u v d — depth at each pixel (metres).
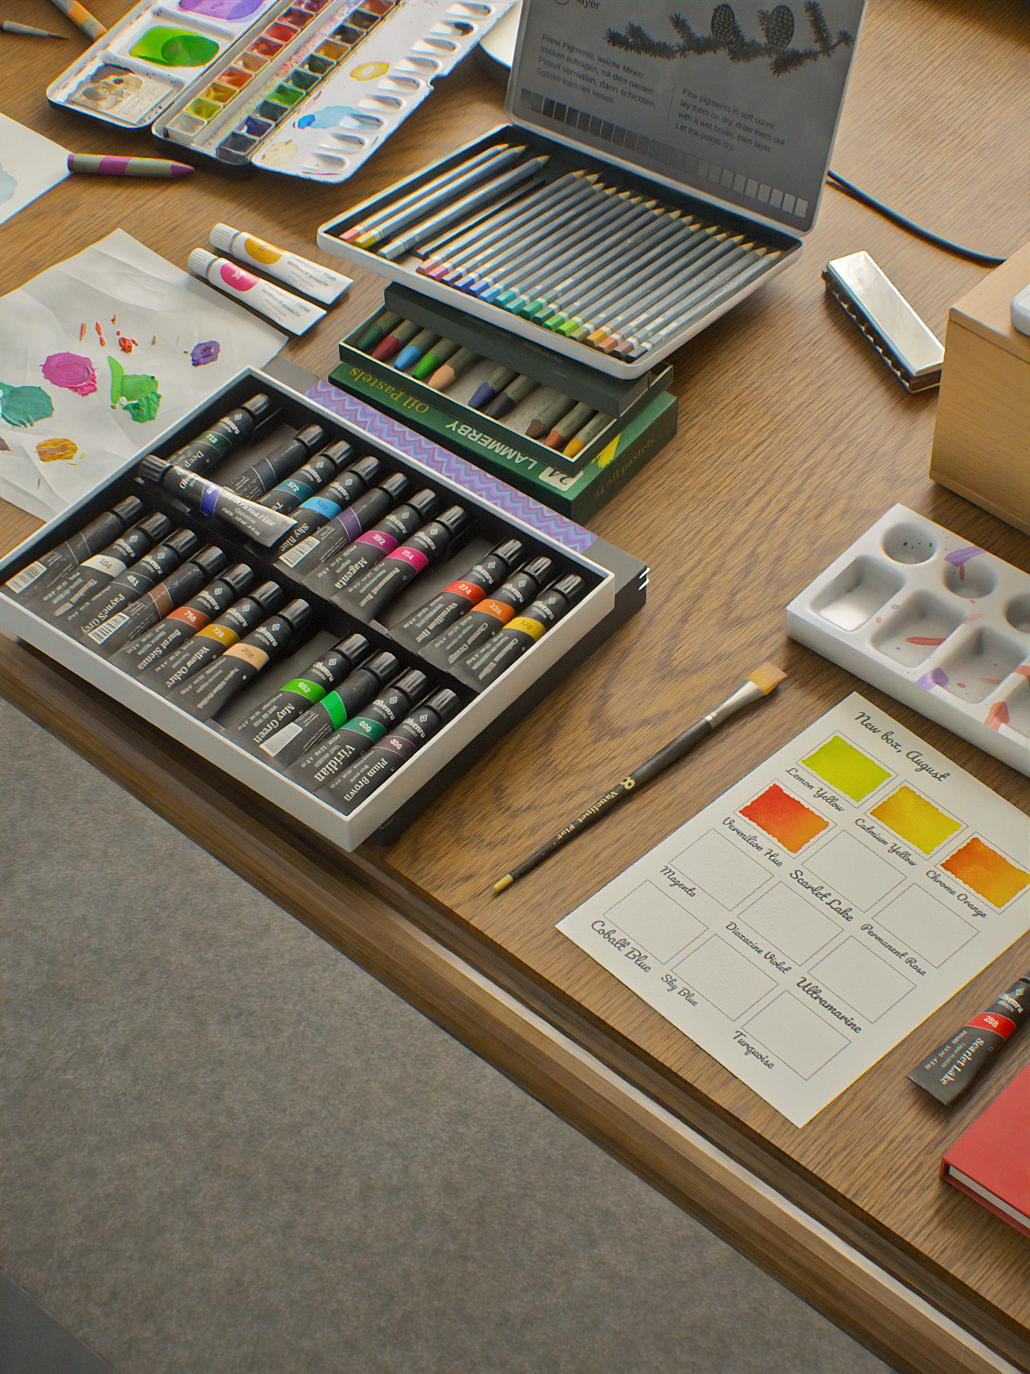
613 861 1.404
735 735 1.453
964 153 1.739
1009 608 1.482
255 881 1.430
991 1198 1.276
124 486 1.510
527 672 1.429
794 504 1.555
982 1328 1.254
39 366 1.630
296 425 1.550
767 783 1.432
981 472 1.529
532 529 1.475
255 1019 2.273
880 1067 1.326
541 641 1.427
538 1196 2.168
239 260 1.688
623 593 1.484
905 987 1.353
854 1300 1.264
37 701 1.495
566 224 1.644
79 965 2.309
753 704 1.466
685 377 1.619
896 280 1.668
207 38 1.812
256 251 1.672
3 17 1.839
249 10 1.829
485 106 1.775
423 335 1.587
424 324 1.588
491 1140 2.199
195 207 1.719
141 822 2.400
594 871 1.400
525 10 1.699
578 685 1.476
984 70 1.790
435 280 1.575
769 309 1.654
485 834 1.416
